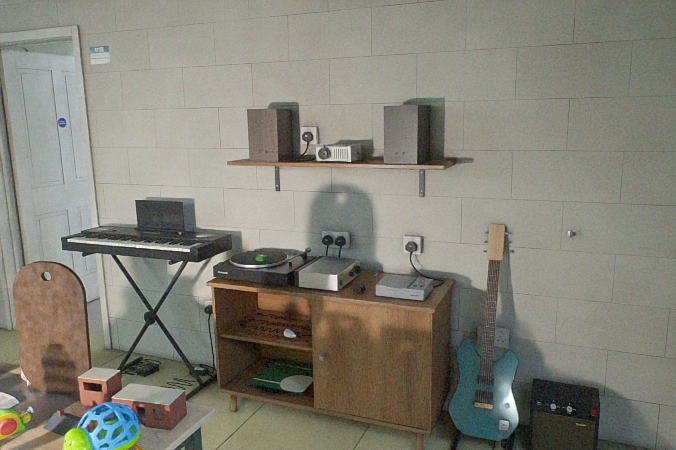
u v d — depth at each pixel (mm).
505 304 2674
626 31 2274
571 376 2617
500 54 2475
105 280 3666
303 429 2752
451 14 2523
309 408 2693
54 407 1554
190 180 3252
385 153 2541
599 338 2537
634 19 2255
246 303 3078
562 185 2477
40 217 4229
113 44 3284
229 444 2639
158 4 3112
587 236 2476
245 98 3011
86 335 1577
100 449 1268
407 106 2455
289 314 3101
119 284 3624
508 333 2662
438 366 2547
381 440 2647
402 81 2665
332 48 2769
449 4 2518
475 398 2527
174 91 3179
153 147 3311
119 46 3270
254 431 2744
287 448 2599
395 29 2632
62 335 1585
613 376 2544
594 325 2535
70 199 4468
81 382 1545
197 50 3071
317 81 2833
